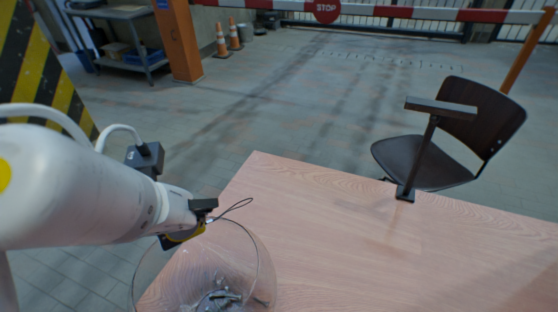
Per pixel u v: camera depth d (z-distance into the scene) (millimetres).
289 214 889
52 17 4162
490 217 854
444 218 857
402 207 896
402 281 709
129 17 2867
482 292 683
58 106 1947
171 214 292
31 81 1774
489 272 721
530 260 744
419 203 906
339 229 839
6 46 1630
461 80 1357
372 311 656
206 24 3933
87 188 170
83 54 3582
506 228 822
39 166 150
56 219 155
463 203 900
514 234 806
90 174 174
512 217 852
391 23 4447
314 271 738
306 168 1057
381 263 749
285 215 887
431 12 2194
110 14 2920
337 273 732
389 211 885
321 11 2518
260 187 987
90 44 4644
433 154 1461
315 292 695
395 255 766
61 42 4407
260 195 957
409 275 721
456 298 673
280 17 5235
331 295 688
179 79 3412
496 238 797
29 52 1732
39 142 155
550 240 789
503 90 2308
